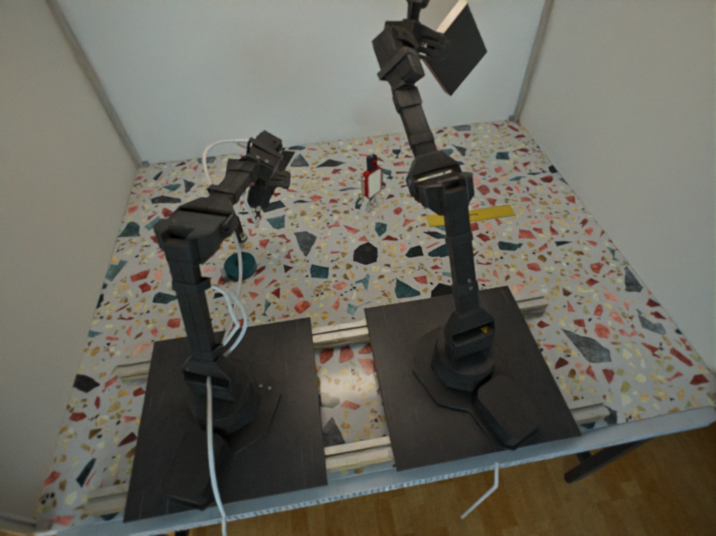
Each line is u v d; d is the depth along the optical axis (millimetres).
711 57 817
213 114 1402
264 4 1175
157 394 887
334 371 958
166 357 944
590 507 1516
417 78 750
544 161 1439
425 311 1002
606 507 1514
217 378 758
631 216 1098
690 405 879
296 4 1189
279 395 868
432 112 1538
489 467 850
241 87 1347
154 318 1070
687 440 1653
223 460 778
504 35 1359
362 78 1393
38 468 812
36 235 908
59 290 959
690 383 910
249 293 1112
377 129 1555
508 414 782
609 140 1137
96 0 1100
